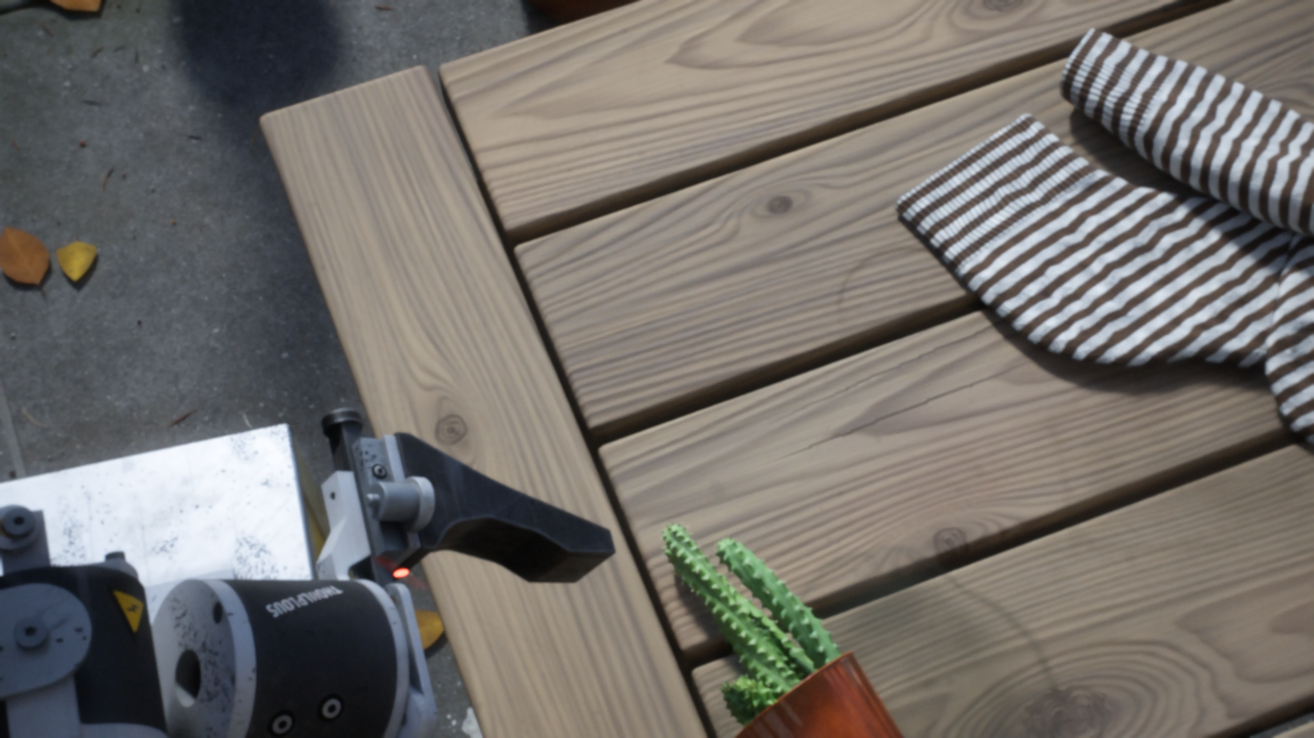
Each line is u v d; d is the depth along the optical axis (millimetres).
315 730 547
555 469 759
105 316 1641
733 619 678
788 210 811
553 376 778
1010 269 786
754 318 788
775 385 775
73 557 1033
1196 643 723
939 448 761
